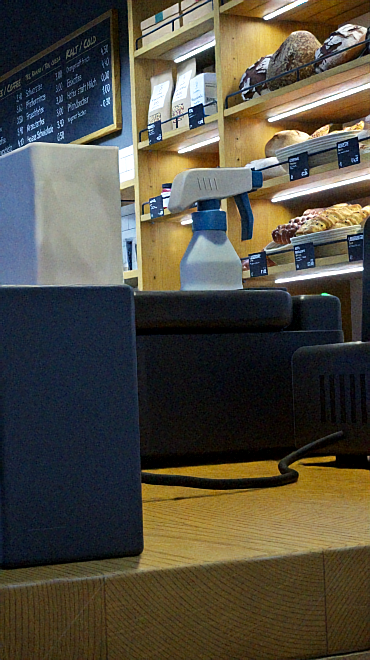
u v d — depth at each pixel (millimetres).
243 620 487
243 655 486
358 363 894
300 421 957
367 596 512
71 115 6690
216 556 493
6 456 480
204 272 1293
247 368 1023
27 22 7247
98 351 498
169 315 995
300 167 4020
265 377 1030
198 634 478
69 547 489
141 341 984
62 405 491
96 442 496
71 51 6676
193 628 477
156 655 470
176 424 993
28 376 485
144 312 986
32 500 484
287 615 495
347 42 3952
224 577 484
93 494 495
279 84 4174
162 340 991
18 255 1389
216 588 482
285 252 4123
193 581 478
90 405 496
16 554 480
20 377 484
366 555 512
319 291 4567
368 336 927
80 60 6581
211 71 4865
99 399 498
